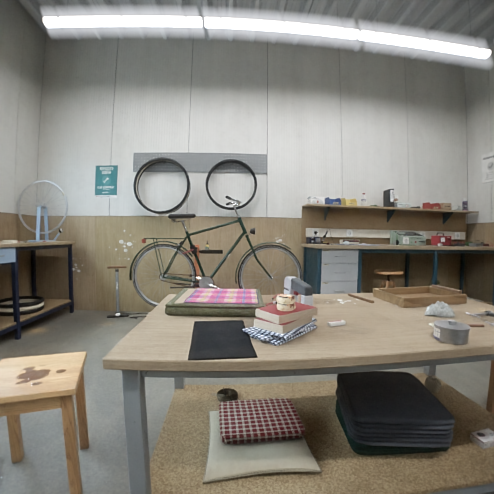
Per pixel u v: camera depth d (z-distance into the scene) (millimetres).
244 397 1381
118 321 3081
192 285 2960
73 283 3457
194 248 2928
